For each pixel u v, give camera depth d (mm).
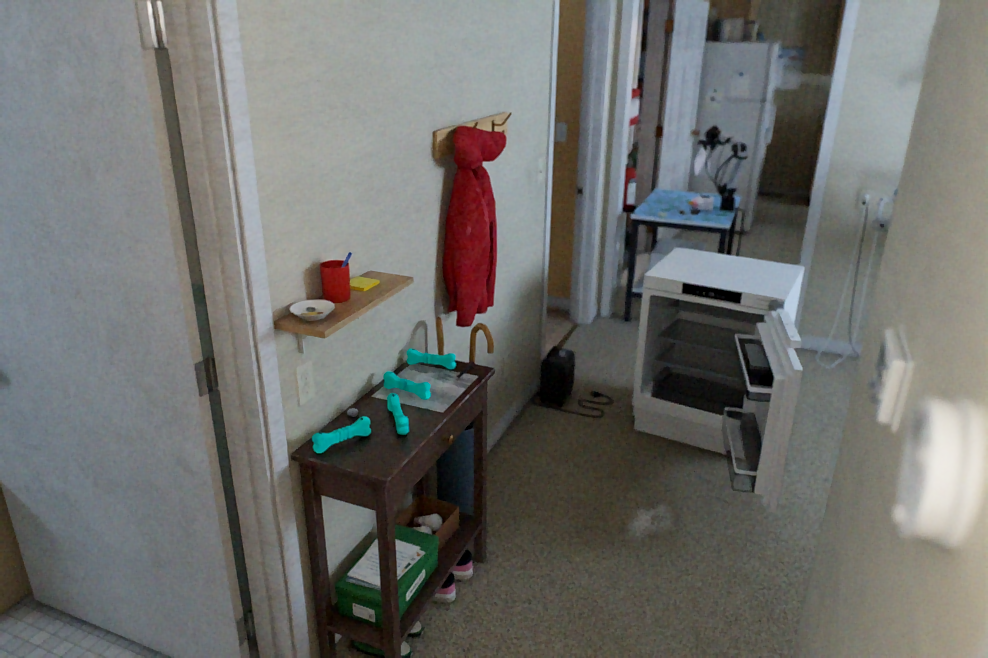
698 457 3338
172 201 1604
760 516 2943
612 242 4714
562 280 4956
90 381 1917
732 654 2297
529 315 3623
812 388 3986
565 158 4648
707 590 2555
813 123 8160
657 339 3458
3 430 2165
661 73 5758
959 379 693
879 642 843
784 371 2531
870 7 3742
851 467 1313
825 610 1333
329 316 1808
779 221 7365
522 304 3496
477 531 2577
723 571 2645
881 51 3790
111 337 1820
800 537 2825
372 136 2049
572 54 4405
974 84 845
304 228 1828
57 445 2082
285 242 1767
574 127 4556
